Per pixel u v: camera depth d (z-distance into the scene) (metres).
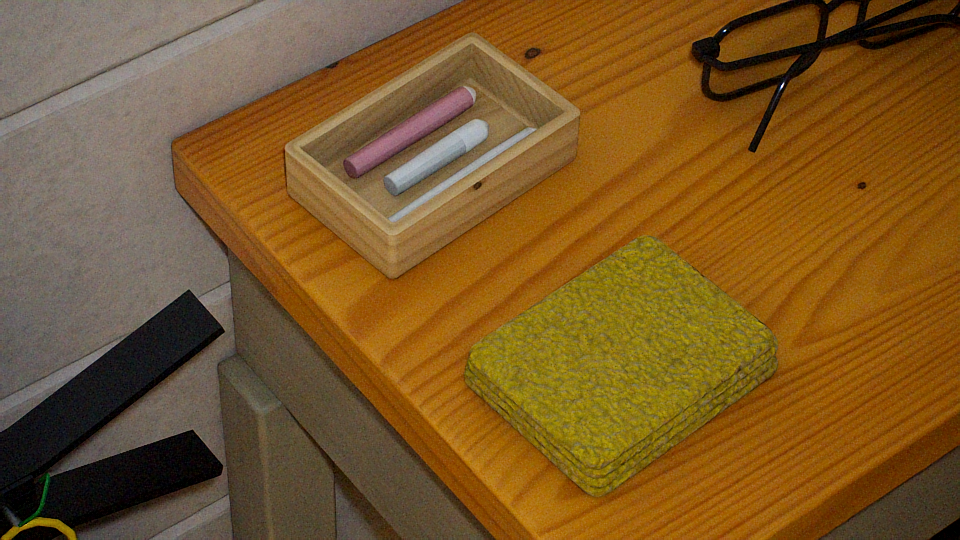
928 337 0.770
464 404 0.744
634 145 0.830
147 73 0.799
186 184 0.831
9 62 0.752
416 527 0.854
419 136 0.816
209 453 0.844
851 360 0.762
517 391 0.726
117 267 0.857
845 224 0.806
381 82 0.849
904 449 0.741
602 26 0.875
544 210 0.806
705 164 0.824
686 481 0.725
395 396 0.754
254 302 0.890
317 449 0.962
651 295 0.756
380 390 0.763
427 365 0.755
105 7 0.764
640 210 0.807
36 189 0.801
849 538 0.808
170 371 0.781
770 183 0.819
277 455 0.945
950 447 0.767
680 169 0.822
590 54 0.863
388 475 0.854
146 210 0.846
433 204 0.772
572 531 0.710
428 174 0.804
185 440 0.847
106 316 0.871
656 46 0.868
